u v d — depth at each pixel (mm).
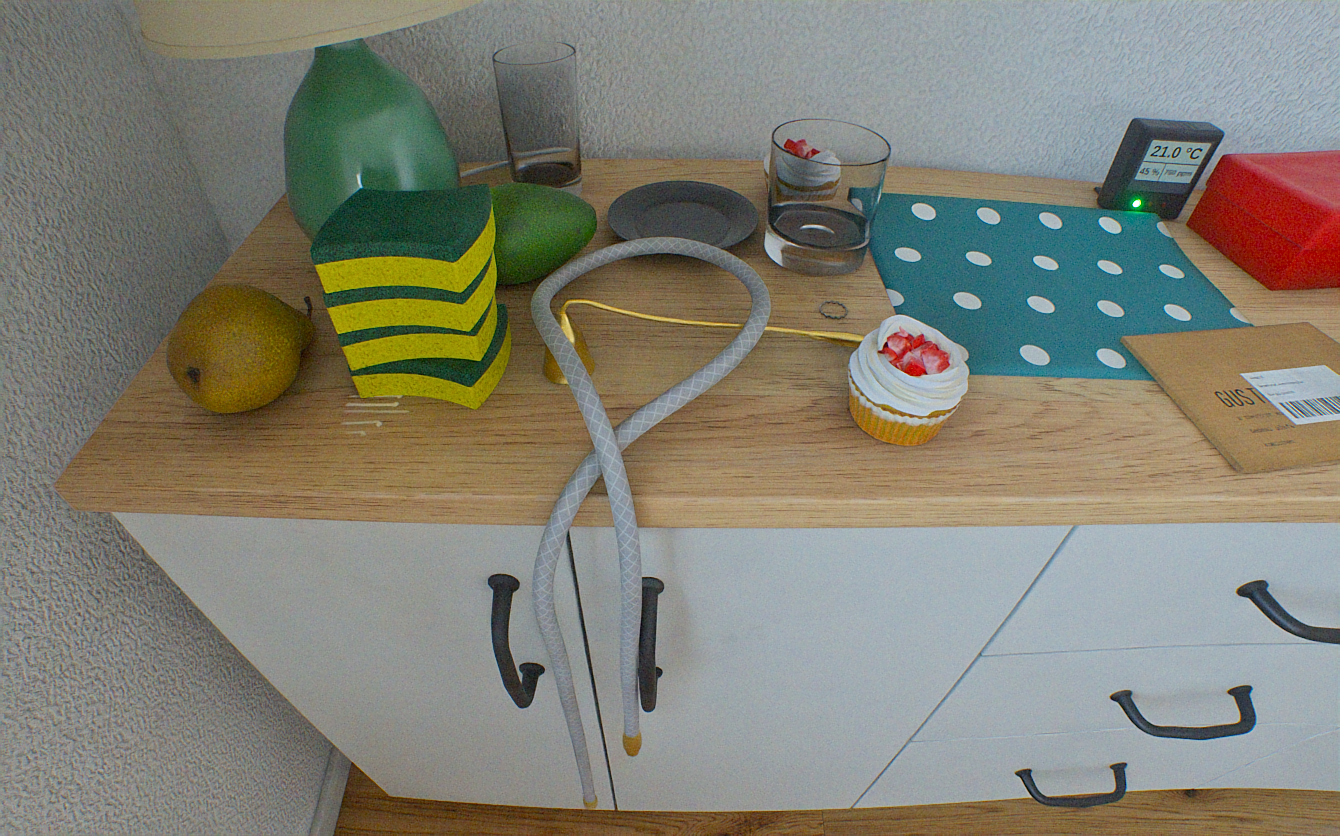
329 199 425
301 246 543
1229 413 387
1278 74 559
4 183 447
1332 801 930
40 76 472
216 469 371
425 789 816
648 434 386
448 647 511
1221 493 348
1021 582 432
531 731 637
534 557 417
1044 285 490
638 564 362
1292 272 480
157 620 613
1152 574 426
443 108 619
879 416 365
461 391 395
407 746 692
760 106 614
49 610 489
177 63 577
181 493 363
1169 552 406
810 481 361
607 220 553
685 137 639
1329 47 543
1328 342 438
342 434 389
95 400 537
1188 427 385
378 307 361
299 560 430
